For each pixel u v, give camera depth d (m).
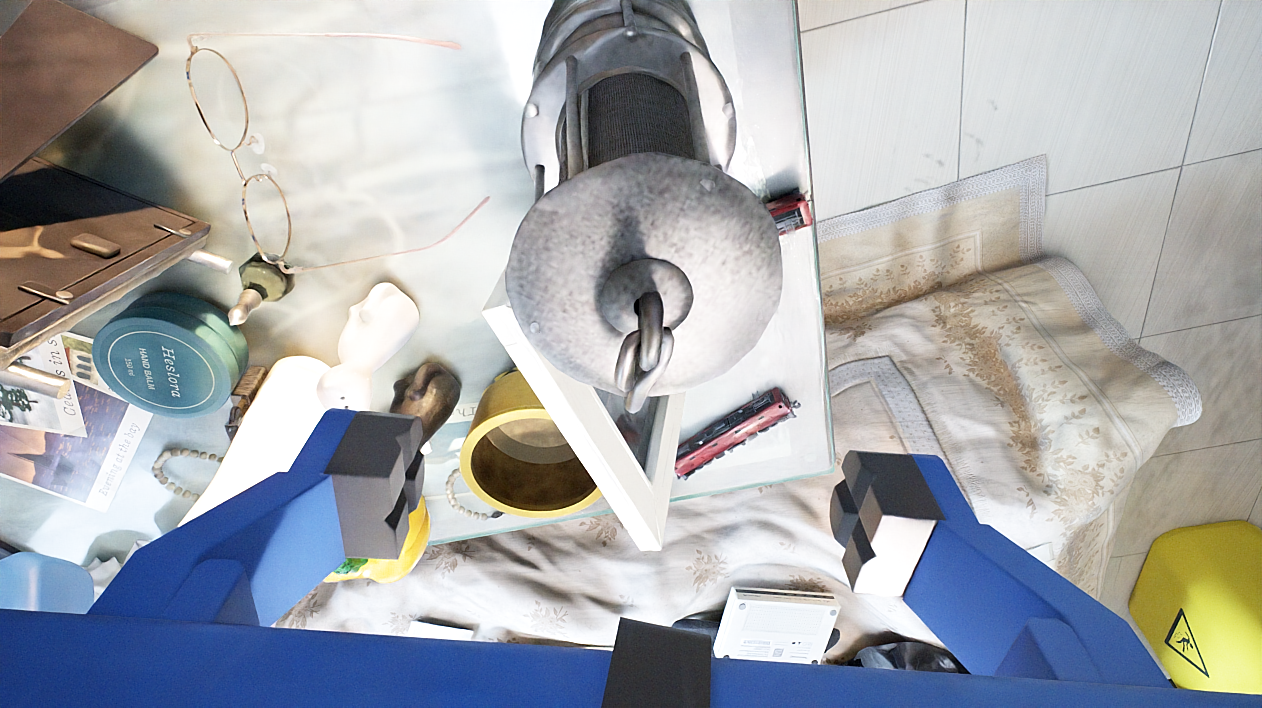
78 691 0.061
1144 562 1.960
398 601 1.160
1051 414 1.068
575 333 0.188
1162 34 1.139
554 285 0.180
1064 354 1.130
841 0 1.099
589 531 1.169
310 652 0.067
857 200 1.298
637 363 0.194
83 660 0.064
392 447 0.105
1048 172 1.274
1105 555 1.203
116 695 0.061
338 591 1.160
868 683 0.069
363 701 0.063
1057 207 1.315
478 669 0.067
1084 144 1.245
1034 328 1.182
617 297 0.176
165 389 0.482
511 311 0.324
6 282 0.297
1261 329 1.494
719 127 0.275
